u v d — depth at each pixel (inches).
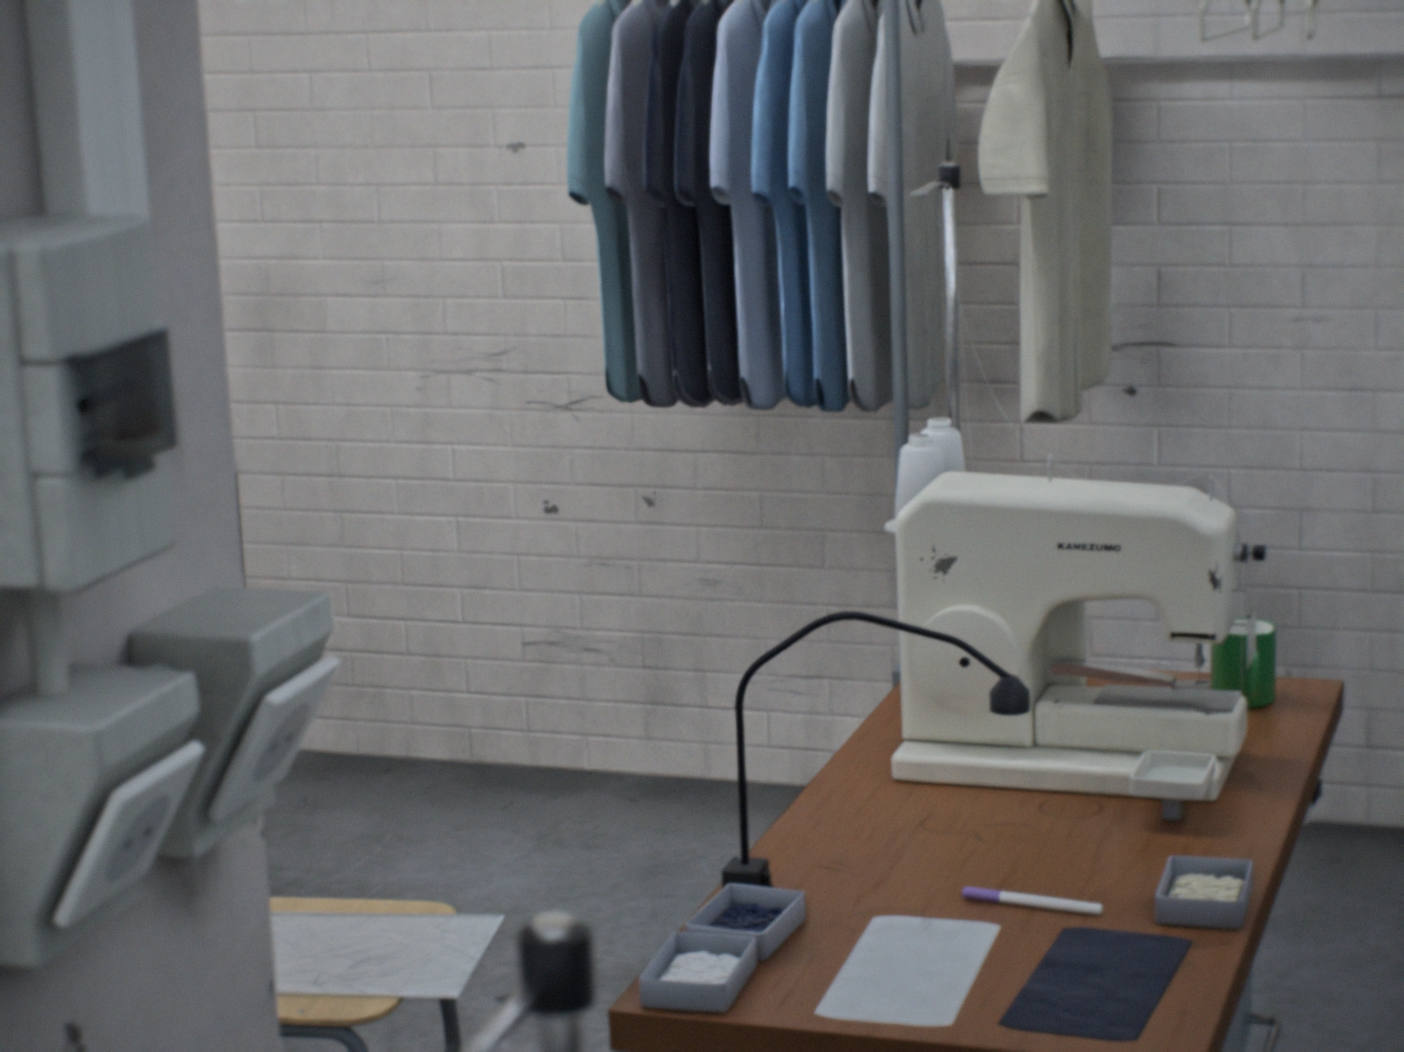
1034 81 175.87
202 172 62.10
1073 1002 102.05
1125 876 114.36
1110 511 122.86
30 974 56.58
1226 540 122.30
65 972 57.85
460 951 141.20
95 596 58.44
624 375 196.91
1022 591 124.92
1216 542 121.72
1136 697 126.22
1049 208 179.71
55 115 55.33
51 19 54.86
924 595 126.44
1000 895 111.78
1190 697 125.90
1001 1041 99.01
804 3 191.80
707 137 189.24
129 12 56.78
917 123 189.82
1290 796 123.10
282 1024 135.12
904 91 186.56
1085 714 125.86
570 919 40.17
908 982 104.47
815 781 127.66
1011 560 124.75
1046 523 123.83
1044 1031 99.66
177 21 60.80
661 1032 102.56
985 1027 100.25
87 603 58.14
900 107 138.81
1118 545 123.01
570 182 186.50
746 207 189.90
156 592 60.85
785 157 187.65
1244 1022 107.52
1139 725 125.17
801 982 104.92
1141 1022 100.08
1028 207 181.59
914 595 126.60
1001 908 111.45
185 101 61.26
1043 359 181.38
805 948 108.17
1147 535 122.50
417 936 143.42
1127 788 123.63
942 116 196.77
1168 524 122.08
